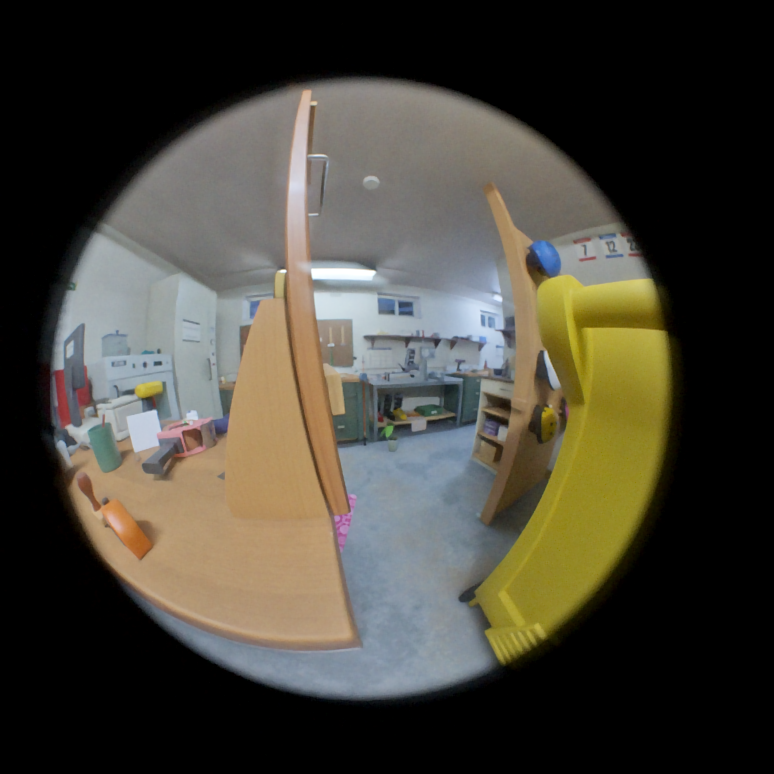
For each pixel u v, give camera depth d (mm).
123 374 477
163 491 156
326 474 174
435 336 2890
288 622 57
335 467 174
